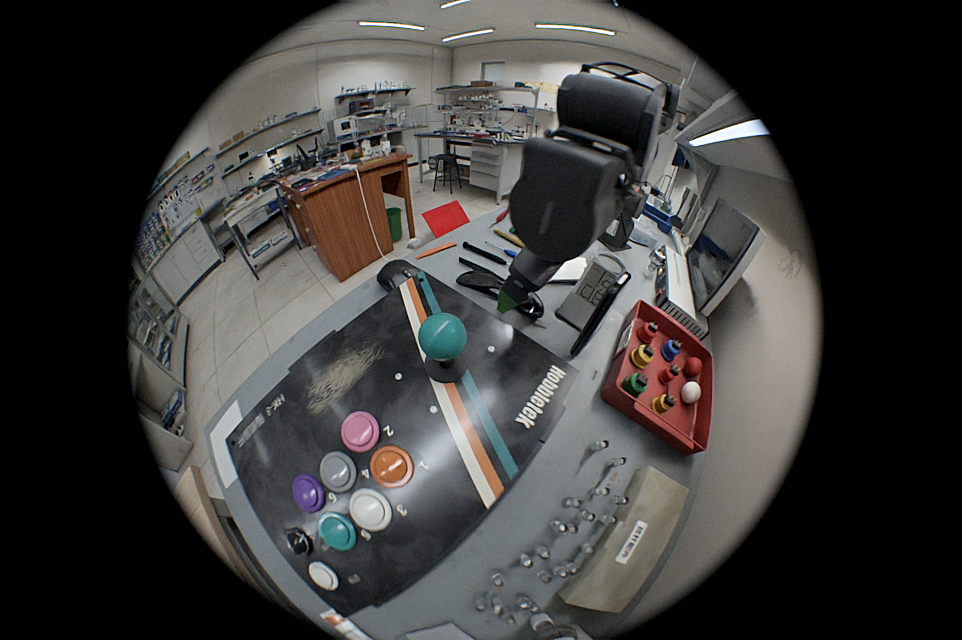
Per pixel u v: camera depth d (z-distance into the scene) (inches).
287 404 5.80
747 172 7.12
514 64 85.94
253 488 3.47
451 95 132.12
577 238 4.34
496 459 5.55
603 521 5.31
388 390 6.67
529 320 12.21
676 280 13.54
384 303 8.95
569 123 4.23
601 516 5.67
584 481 6.99
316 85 56.41
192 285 53.45
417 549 3.67
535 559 4.91
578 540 5.28
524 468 5.51
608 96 2.78
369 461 5.19
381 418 6.07
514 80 97.73
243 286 55.93
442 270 14.49
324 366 6.94
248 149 50.23
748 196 7.97
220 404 29.04
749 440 3.93
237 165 50.26
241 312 48.11
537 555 4.70
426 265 14.76
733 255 7.23
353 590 2.23
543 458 7.75
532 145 3.58
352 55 53.14
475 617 2.93
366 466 5.08
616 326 12.29
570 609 2.77
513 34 57.59
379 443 5.58
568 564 4.26
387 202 93.54
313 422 5.62
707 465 6.17
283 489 3.91
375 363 7.23
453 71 110.39
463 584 4.18
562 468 7.44
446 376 7.08
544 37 54.33
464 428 6.10
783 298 3.99
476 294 13.24
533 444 5.84
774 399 3.23
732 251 7.39
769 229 5.28
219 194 52.94
